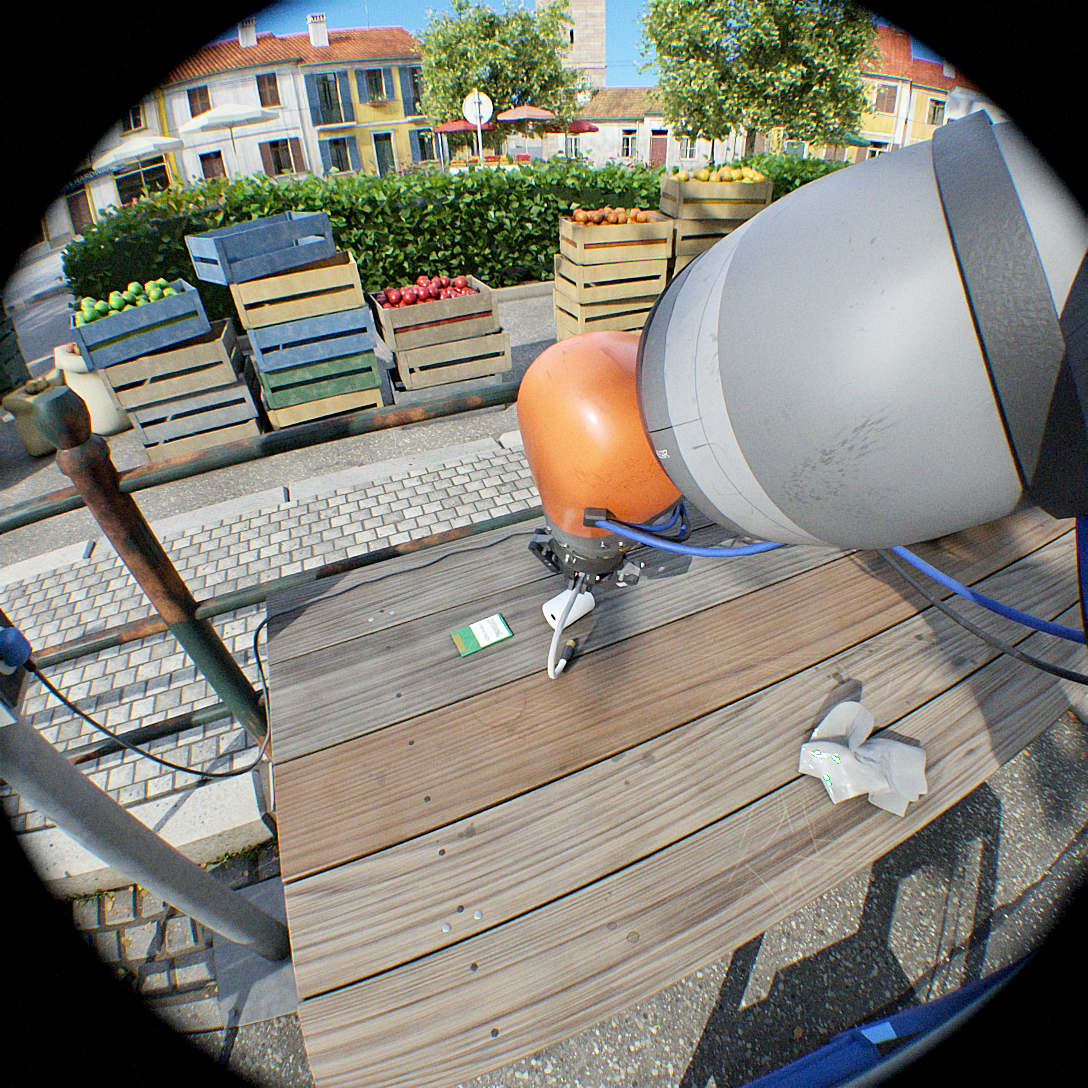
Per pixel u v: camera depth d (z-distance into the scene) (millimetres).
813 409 144
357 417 787
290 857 498
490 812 535
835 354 136
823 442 147
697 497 216
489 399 847
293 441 761
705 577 787
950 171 117
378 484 2170
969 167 113
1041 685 615
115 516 697
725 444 178
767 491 176
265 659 1496
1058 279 111
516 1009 403
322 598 765
